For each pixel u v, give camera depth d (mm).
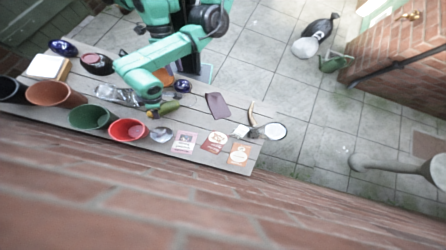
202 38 384
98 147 428
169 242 133
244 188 418
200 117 626
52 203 142
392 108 1852
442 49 1048
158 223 159
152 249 120
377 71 1429
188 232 158
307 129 1556
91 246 108
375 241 287
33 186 159
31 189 154
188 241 142
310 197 586
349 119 1689
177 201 221
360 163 1474
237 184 443
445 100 1607
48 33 1181
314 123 1590
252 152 630
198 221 183
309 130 1557
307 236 224
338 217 392
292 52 1750
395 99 1829
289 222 263
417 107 1863
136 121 511
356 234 297
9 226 106
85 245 107
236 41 1670
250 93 1539
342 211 485
